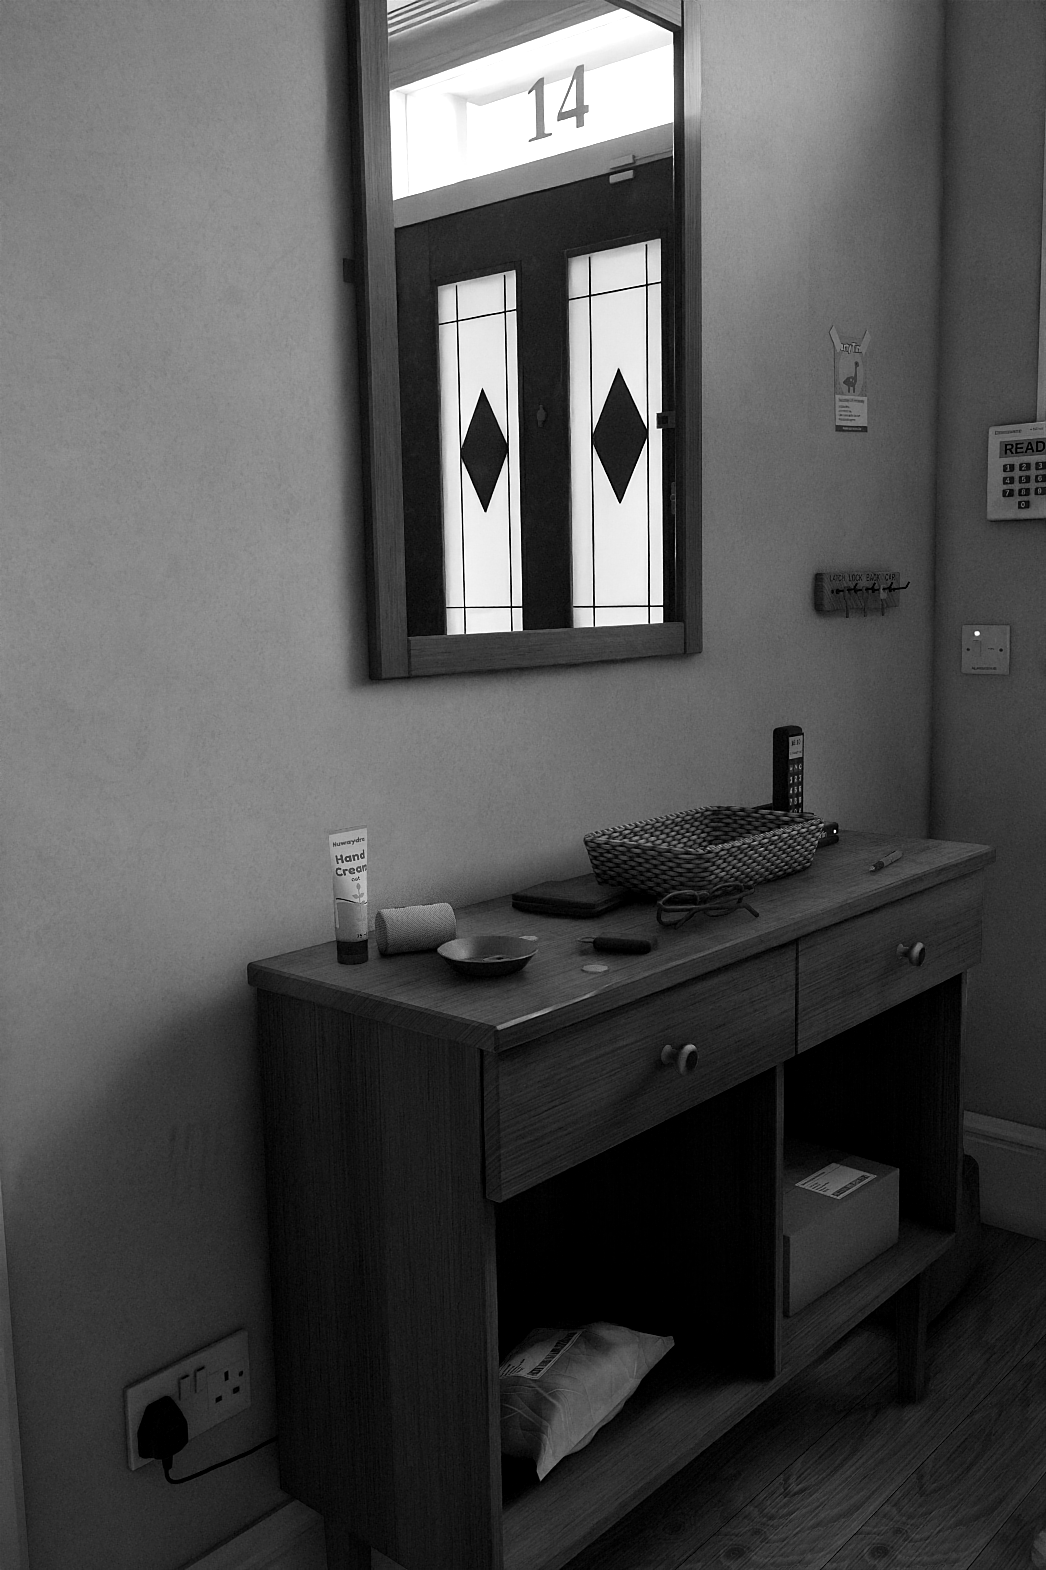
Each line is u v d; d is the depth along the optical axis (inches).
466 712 65.82
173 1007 54.77
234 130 53.82
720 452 79.74
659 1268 69.50
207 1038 56.10
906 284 94.59
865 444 92.07
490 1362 50.19
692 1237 67.90
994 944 101.33
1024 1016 100.47
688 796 79.95
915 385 96.64
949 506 99.77
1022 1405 80.64
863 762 95.15
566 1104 51.00
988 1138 102.60
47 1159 51.16
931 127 95.55
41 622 49.38
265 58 54.63
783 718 87.01
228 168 53.74
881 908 68.32
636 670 75.40
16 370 47.99
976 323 96.99
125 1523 54.91
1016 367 95.53
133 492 51.73
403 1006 50.04
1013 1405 80.66
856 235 89.19
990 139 94.92
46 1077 50.88
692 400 76.01
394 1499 54.36
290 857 58.57
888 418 94.13
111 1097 52.98
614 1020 52.79
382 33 57.90
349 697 60.34
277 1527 60.16
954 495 99.43
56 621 49.81
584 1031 51.47
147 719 52.91
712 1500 72.85
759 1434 78.40
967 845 77.31
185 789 54.42
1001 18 93.53
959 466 98.95
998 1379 83.30
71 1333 52.46
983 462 97.79
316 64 56.48
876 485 93.59
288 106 55.62
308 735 58.80
